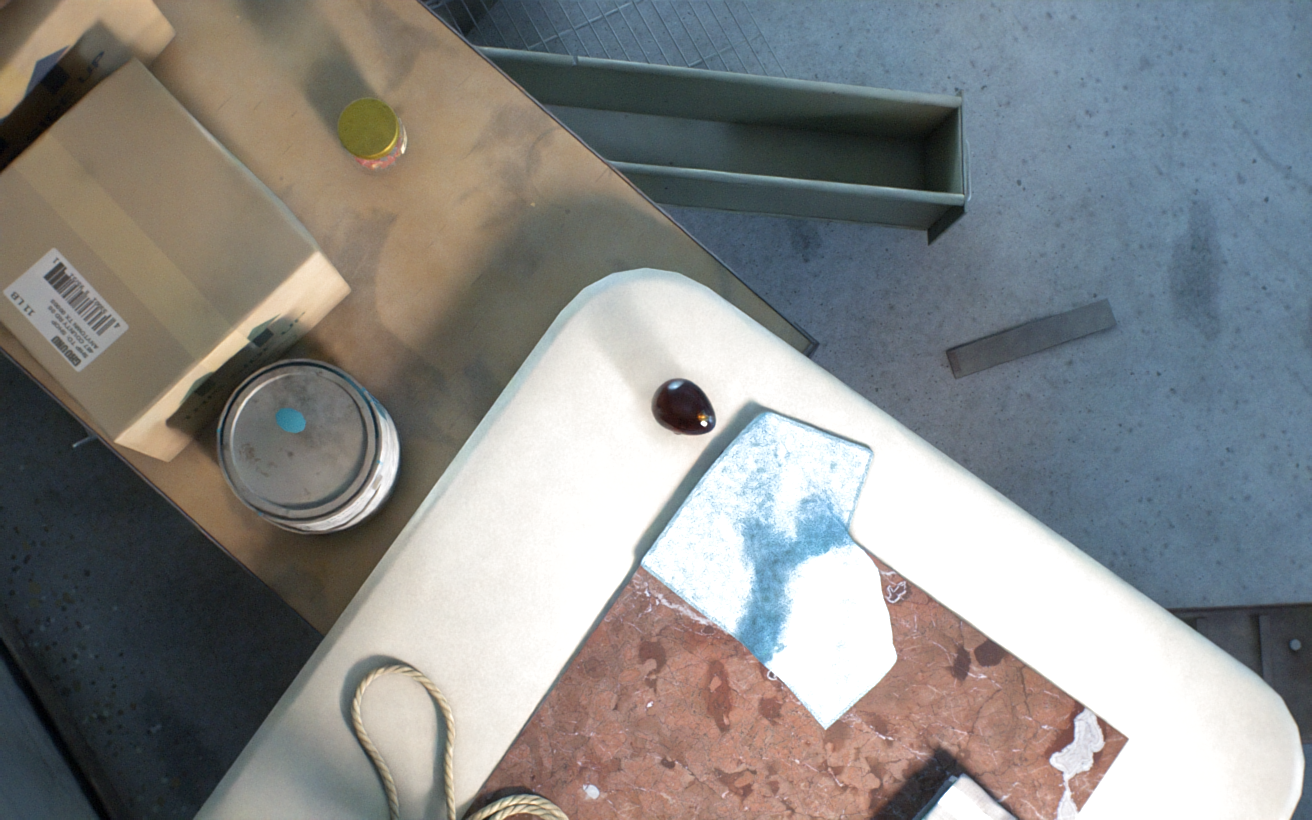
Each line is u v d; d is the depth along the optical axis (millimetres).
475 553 2247
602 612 2240
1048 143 3119
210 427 2331
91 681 3037
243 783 2219
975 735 2223
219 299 2112
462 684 2231
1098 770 2219
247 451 2140
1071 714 2225
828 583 2210
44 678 3017
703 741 2222
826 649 2228
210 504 2322
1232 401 3079
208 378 2160
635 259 2351
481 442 2262
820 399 2266
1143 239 3104
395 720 2226
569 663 2233
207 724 3030
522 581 2243
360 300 2346
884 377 3083
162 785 3021
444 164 2362
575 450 2259
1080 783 2218
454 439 2330
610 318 2276
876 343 3088
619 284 2282
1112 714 2228
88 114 2129
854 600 2208
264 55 2374
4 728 2766
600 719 2225
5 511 3062
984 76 3129
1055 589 2243
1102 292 3096
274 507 2131
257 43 2376
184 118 2124
